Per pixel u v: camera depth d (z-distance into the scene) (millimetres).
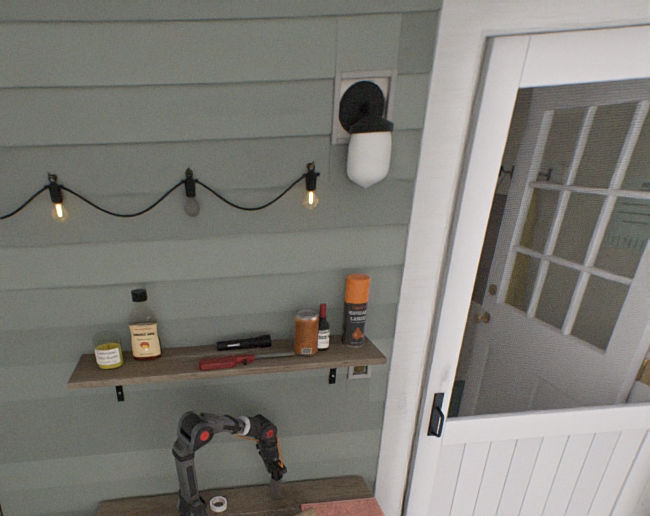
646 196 1624
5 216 1123
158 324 1322
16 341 1301
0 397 1369
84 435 1464
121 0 987
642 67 1115
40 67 1024
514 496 1730
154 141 1104
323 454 1591
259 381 1442
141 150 1117
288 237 1246
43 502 1565
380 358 1226
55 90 1050
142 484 1577
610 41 1084
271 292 1308
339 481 1608
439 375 1448
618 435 1640
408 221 1252
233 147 1134
